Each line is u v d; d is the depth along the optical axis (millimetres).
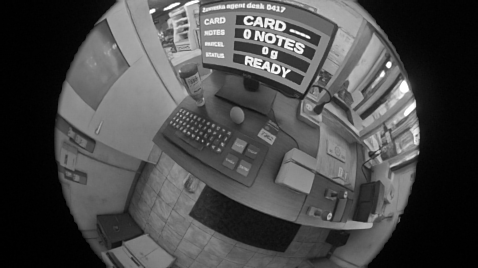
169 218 899
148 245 499
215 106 366
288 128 330
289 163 226
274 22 125
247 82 370
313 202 229
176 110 364
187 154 295
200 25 181
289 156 244
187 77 228
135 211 838
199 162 286
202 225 906
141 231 679
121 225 437
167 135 302
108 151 528
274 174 272
